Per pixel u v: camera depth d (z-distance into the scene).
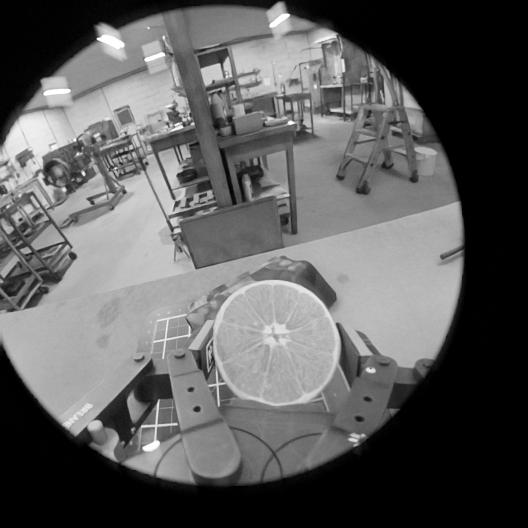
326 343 0.107
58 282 2.062
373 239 0.246
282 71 6.342
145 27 2.995
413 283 0.185
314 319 0.116
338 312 0.186
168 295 0.258
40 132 5.193
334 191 2.137
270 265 0.227
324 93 5.352
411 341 0.146
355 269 0.219
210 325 0.126
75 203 4.621
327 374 0.099
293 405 0.064
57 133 5.948
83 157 3.216
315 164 2.848
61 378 0.194
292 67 6.276
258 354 0.111
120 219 2.993
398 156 2.484
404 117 1.565
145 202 3.297
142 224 2.652
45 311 0.291
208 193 2.390
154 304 0.252
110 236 2.616
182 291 0.258
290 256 0.260
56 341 0.238
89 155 3.159
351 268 0.221
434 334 0.141
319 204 2.008
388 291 0.187
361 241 0.249
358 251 0.237
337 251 0.246
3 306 1.542
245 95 6.729
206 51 1.638
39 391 0.182
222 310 0.129
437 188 1.735
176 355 0.093
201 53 1.644
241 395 0.100
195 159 3.422
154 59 5.516
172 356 0.094
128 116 6.788
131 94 6.389
